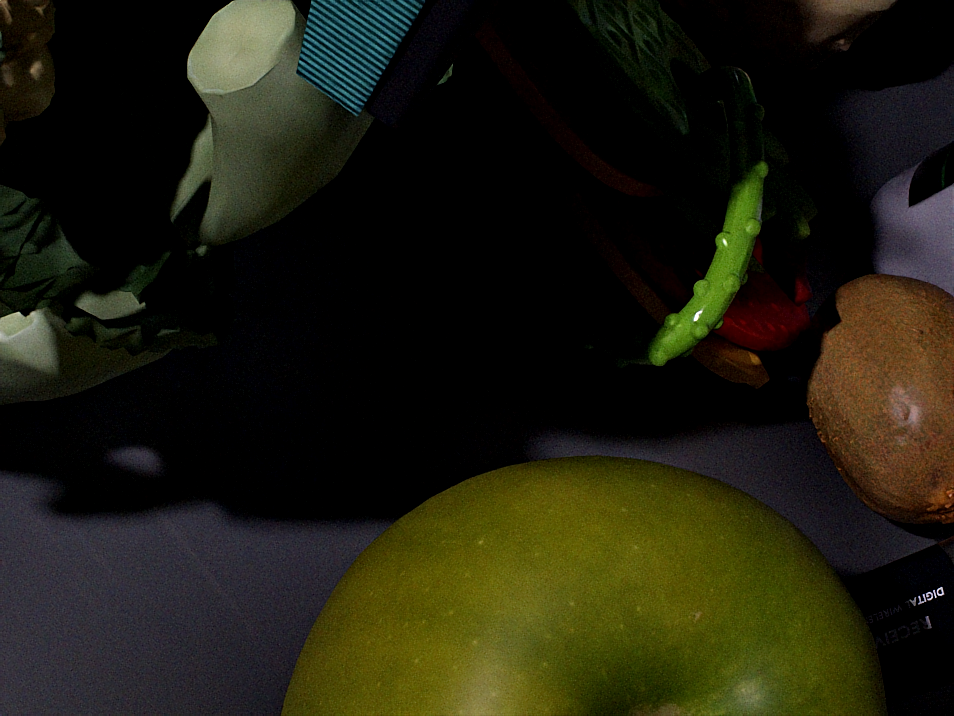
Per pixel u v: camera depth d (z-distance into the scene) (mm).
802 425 493
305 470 392
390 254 426
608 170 431
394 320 420
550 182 466
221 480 379
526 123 468
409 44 97
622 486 315
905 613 415
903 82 578
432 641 304
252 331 396
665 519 311
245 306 397
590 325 420
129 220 309
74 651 346
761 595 311
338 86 100
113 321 281
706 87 441
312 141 258
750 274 478
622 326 414
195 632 363
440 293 431
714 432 471
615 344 411
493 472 331
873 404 461
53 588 348
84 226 313
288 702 338
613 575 304
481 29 428
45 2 256
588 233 441
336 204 422
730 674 310
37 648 341
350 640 319
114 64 317
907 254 522
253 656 369
